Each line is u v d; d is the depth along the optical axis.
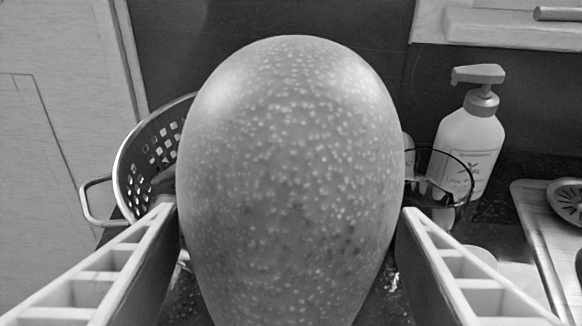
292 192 0.114
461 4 0.514
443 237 0.128
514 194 0.568
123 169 0.436
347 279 0.125
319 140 0.115
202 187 0.123
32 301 0.097
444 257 0.119
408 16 0.522
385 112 0.128
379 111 0.126
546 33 0.480
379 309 0.456
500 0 0.527
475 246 0.472
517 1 0.526
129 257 0.120
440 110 0.599
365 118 0.121
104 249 0.118
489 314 0.108
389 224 0.130
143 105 0.644
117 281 0.104
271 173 0.115
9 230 0.912
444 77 0.568
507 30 0.482
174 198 0.430
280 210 0.115
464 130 0.497
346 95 0.121
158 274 0.126
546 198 0.564
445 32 0.500
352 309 0.135
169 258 0.138
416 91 0.584
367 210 0.120
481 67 0.469
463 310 0.096
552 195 0.559
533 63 0.545
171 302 0.459
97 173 0.784
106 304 0.096
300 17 0.534
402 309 0.457
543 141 0.616
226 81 0.129
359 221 0.120
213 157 0.121
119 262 0.120
